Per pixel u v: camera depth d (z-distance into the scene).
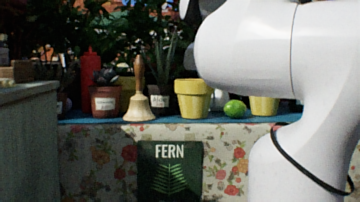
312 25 0.342
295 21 0.352
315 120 0.345
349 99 0.330
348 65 0.324
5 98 0.449
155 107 0.942
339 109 0.334
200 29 0.415
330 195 0.361
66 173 0.791
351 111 0.334
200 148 0.804
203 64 0.409
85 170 0.793
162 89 0.923
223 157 0.814
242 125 0.815
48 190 0.658
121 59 1.472
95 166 0.795
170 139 0.802
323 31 0.335
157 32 1.342
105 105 0.875
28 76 0.666
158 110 0.940
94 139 0.791
